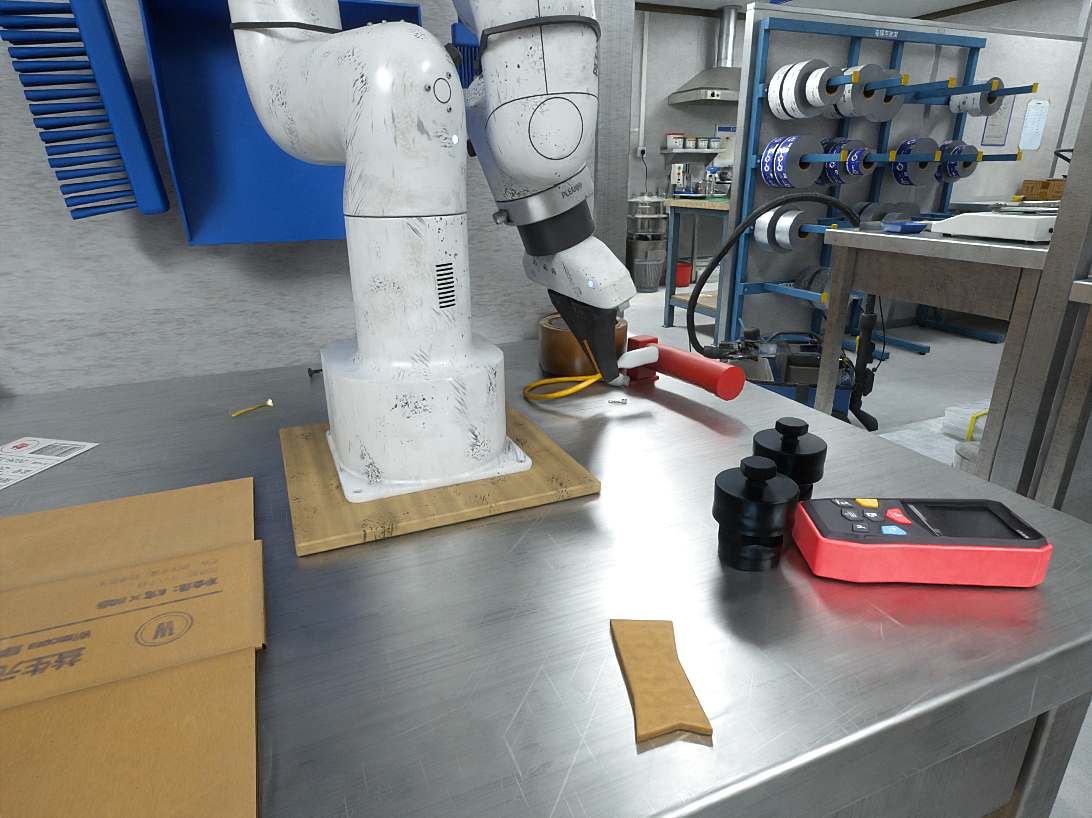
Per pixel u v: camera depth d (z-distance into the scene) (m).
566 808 0.226
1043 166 4.464
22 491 0.456
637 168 6.269
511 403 0.622
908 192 4.062
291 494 0.430
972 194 4.285
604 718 0.263
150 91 0.623
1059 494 1.385
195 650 0.292
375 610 0.329
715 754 0.246
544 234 0.508
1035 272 1.375
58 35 0.530
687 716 0.258
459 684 0.281
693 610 0.327
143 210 0.590
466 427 0.434
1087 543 0.382
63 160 0.556
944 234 1.606
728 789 0.233
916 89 3.397
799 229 3.429
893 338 3.921
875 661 0.292
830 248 3.888
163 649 0.292
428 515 0.402
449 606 0.331
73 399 0.643
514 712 0.266
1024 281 1.397
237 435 0.551
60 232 0.631
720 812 0.232
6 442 0.541
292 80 0.410
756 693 0.275
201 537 0.382
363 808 0.226
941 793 0.363
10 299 0.632
